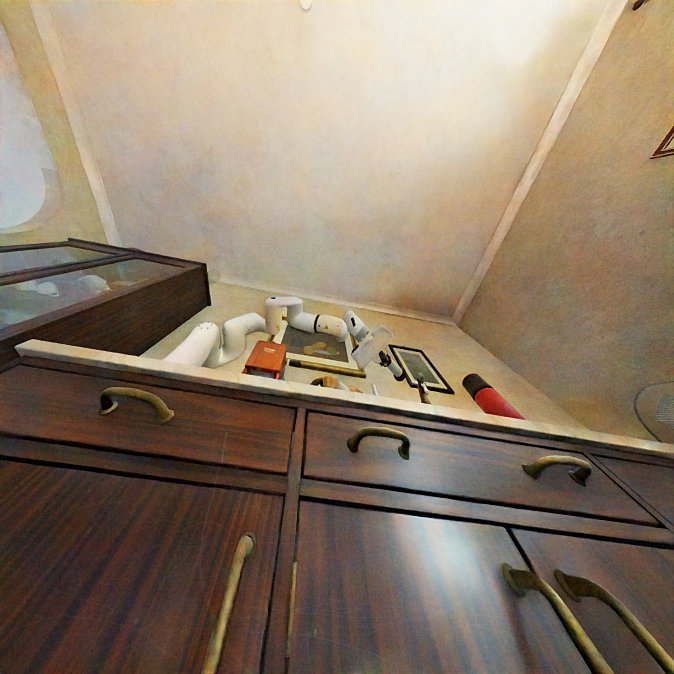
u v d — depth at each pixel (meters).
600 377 1.076
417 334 1.791
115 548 0.172
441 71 1.354
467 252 1.870
